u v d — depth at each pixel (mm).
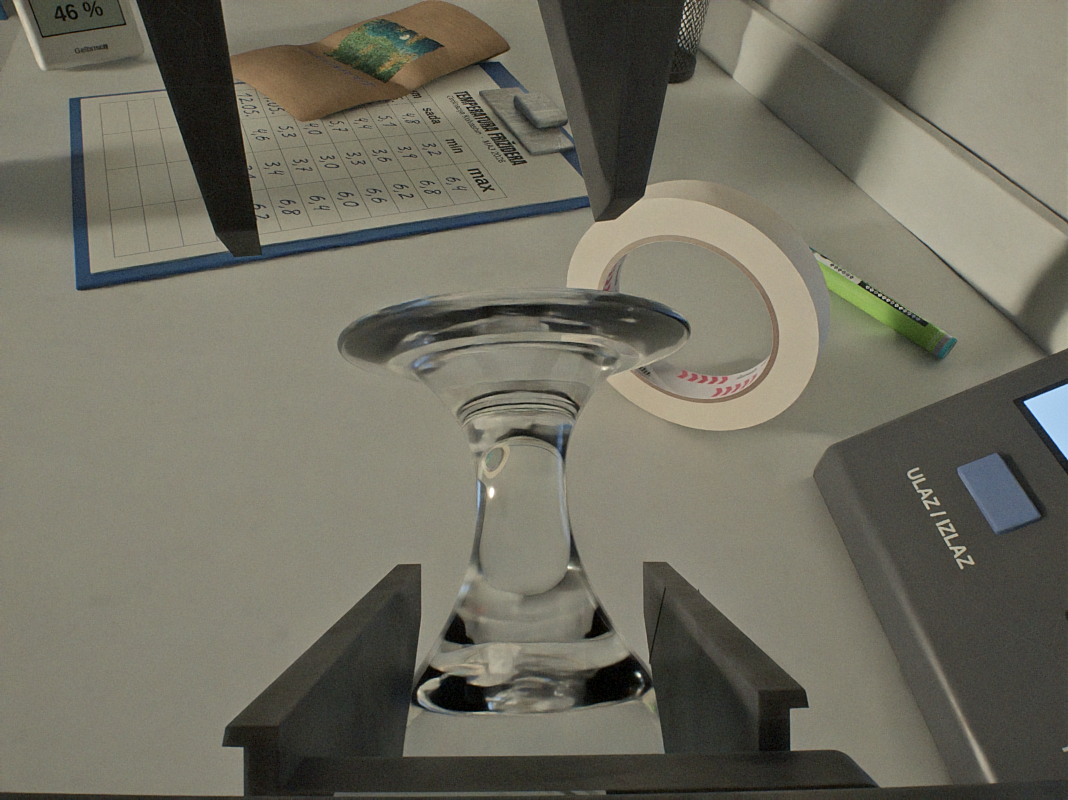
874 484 296
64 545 269
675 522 307
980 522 267
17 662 238
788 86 586
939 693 246
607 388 358
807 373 291
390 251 418
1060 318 405
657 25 123
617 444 334
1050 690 228
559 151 510
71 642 244
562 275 419
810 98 565
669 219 283
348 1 691
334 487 301
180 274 385
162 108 499
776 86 600
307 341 359
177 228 405
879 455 302
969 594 256
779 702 68
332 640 87
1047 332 414
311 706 70
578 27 138
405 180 465
